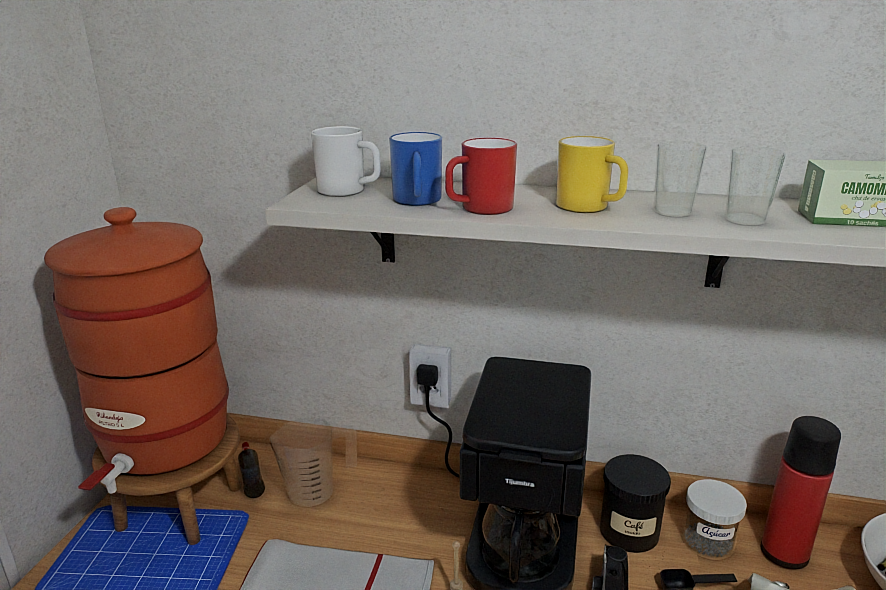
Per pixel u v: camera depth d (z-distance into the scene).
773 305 1.114
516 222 0.938
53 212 1.160
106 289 0.985
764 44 0.968
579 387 1.083
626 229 0.907
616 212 0.977
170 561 1.161
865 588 1.101
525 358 1.258
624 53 1.014
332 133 1.095
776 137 1.012
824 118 0.988
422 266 1.231
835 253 0.849
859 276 1.065
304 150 1.193
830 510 1.224
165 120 1.231
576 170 0.952
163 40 1.171
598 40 1.015
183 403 1.095
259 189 1.244
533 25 1.027
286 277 1.306
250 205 1.261
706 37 0.981
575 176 0.956
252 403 1.452
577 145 1.007
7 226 1.071
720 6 0.961
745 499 1.255
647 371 1.212
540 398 1.056
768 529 1.147
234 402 1.463
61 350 1.205
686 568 1.142
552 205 1.012
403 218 0.963
